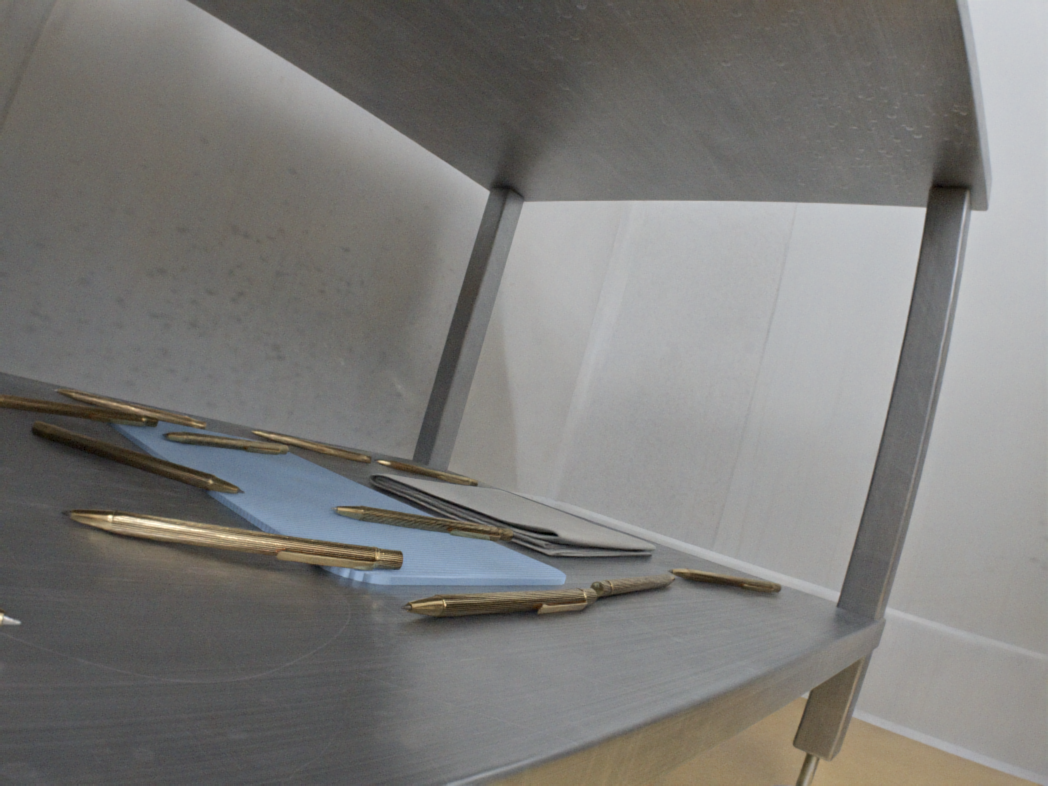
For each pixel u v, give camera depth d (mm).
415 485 562
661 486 1228
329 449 721
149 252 706
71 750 103
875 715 904
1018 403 888
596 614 332
